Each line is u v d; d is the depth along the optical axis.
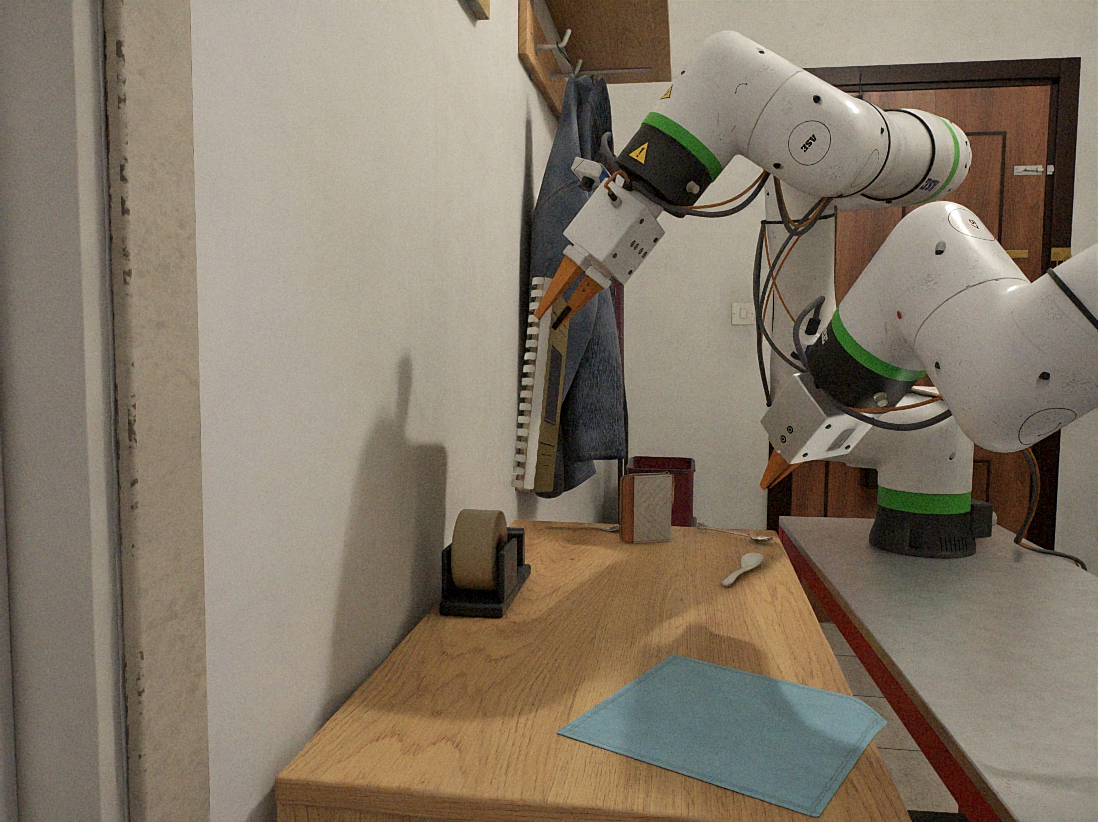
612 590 1.105
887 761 2.252
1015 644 0.923
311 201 0.717
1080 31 3.043
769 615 1.010
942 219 0.731
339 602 0.793
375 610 0.887
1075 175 3.081
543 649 0.895
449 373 1.149
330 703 0.777
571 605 1.042
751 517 3.356
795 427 0.879
